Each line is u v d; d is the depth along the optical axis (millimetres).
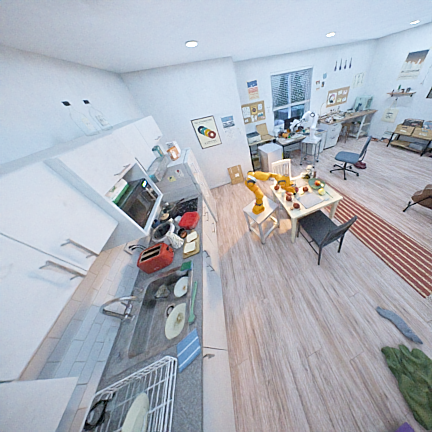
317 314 1440
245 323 1472
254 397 1117
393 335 1254
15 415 379
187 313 964
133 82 2125
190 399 690
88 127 1036
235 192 3335
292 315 1464
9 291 430
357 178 3036
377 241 1917
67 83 1182
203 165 3219
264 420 1034
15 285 443
